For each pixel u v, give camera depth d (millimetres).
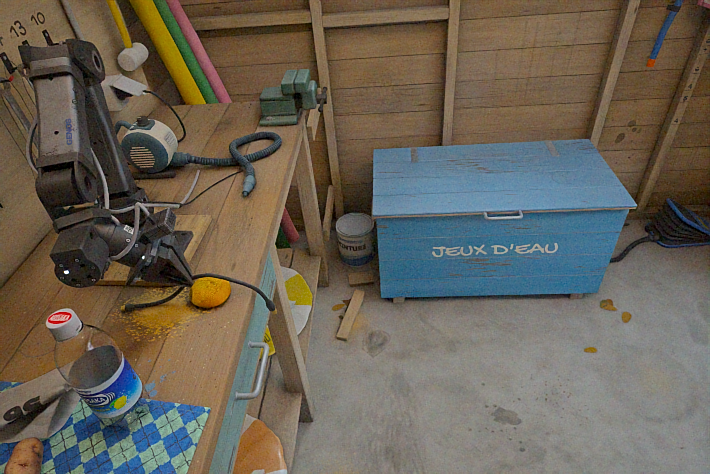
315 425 1574
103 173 795
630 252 2097
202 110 1560
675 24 1735
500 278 1836
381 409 1601
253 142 1355
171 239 802
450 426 1536
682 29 1745
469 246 1734
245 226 1045
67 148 682
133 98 1472
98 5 1307
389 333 1849
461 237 1708
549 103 1951
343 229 2083
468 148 1938
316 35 1762
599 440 1464
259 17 1728
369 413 1593
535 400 1584
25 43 1034
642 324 1791
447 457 1459
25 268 990
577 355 1707
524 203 1620
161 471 628
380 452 1487
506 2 1708
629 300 1886
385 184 1777
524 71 1868
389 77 1904
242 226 1046
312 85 1409
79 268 665
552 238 1695
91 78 789
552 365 1683
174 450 650
